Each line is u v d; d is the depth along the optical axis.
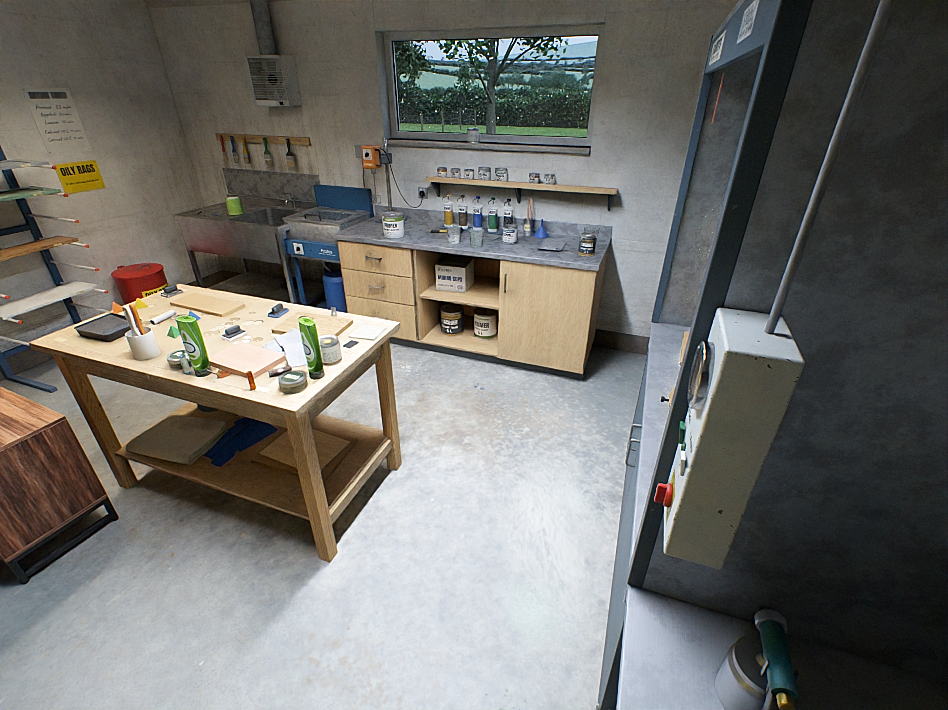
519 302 3.203
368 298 3.661
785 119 0.587
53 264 3.483
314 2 3.362
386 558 2.101
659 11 2.717
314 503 1.900
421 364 3.578
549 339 3.255
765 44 0.580
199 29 3.768
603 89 2.989
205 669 1.702
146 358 1.891
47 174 3.398
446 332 3.742
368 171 3.824
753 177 0.625
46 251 3.429
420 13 3.155
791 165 0.606
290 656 1.740
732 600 0.982
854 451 0.749
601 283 3.468
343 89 3.581
